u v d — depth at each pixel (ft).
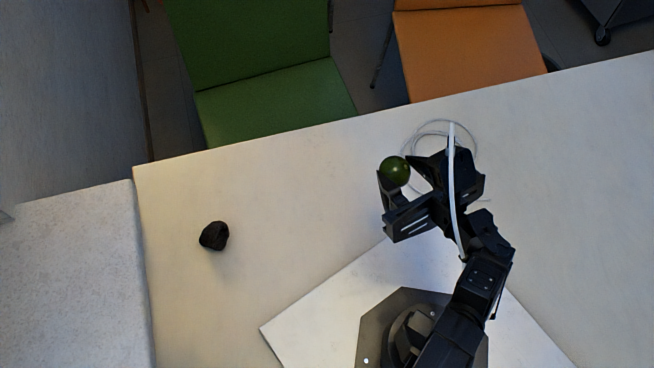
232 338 2.682
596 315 2.750
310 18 4.337
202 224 2.982
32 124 2.877
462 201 2.040
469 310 1.692
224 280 2.827
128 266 2.319
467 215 2.038
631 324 2.728
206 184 3.104
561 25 7.000
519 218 3.013
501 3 5.044
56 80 3.427
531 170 3.164
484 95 3.430
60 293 2.258
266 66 4.575
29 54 3.070
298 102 4.508
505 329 2.667
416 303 2.698
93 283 2.281
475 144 3.235
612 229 2.984
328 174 3.142
